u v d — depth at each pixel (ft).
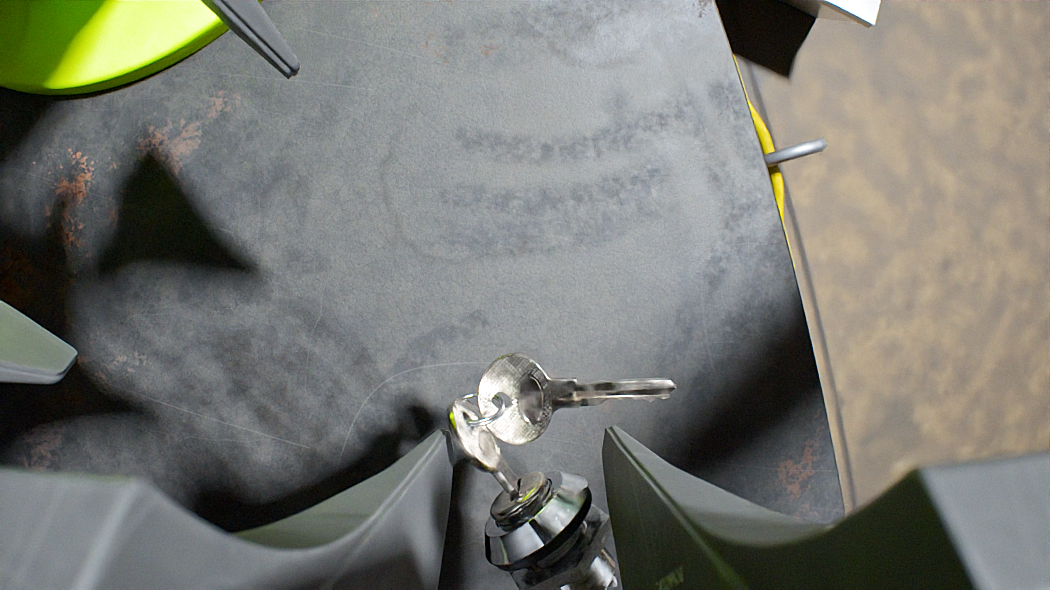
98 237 0.734
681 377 0.777
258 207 0.738
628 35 0.734
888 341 3.667
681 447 0.785
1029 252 3.651
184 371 0.754
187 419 0.760
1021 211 3.622
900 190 3.578
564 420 0.776
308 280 0.749
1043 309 3.695
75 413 0.754
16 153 0.718
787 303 0.772
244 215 0.738
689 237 0.760
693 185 0.754
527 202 0.749
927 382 3.705
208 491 0.770
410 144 0.738
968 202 3.601
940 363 3.697
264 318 0.751
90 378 0.750
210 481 0.769
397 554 0.293
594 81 0.738
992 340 3.698
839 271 3.612
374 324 0.757
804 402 0.786
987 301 3.671
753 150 0.752
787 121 3.514
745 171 0.755
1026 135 3.573
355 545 0.236
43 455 0.758
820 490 0.799
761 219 0.761
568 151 0.745
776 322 0.774
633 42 0.735
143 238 0.736
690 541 0.241
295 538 0.221
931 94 3.526
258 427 0.764
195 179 0.732
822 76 3.494
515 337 0.764
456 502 0.782
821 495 0.800
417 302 0.756
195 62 0.718
